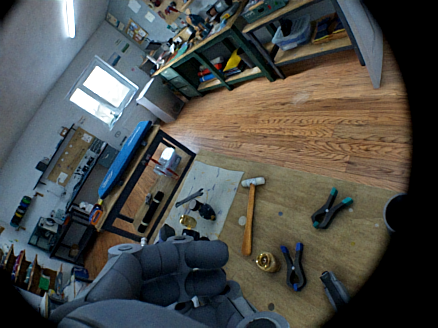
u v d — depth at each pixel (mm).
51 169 3965
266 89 2386
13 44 1526
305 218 524
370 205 413
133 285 67
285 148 1733
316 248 461
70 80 3990
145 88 4086
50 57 2679
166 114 4115
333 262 414
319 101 1694
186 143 3260
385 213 320
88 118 4243
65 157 4059
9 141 3109
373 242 367
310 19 1985
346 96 1499
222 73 3040
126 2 3291
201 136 3000
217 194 843
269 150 1862
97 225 1976
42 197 3911
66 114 4019
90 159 4080
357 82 1471
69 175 4125
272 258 483
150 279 97
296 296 432
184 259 96
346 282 366
